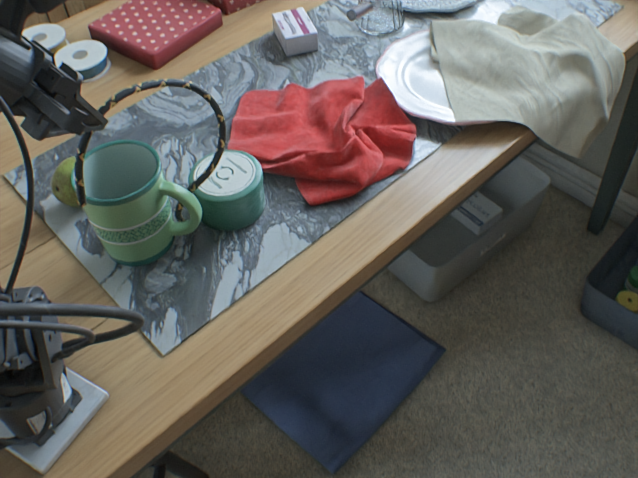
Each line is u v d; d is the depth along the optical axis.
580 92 0.921
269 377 1.421
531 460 1.303
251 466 1.312
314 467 1.308
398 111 0.869
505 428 1.351
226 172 0.744
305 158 0.794
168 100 0.924
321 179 0.787
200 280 0.705
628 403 1.379
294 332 0.677
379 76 0.915
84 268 0.724
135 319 0.440
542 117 0.876
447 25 0.976
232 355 0.644
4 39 0.479
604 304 1.446
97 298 0.696
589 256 1.654
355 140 0.792
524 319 1.532
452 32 0.971
